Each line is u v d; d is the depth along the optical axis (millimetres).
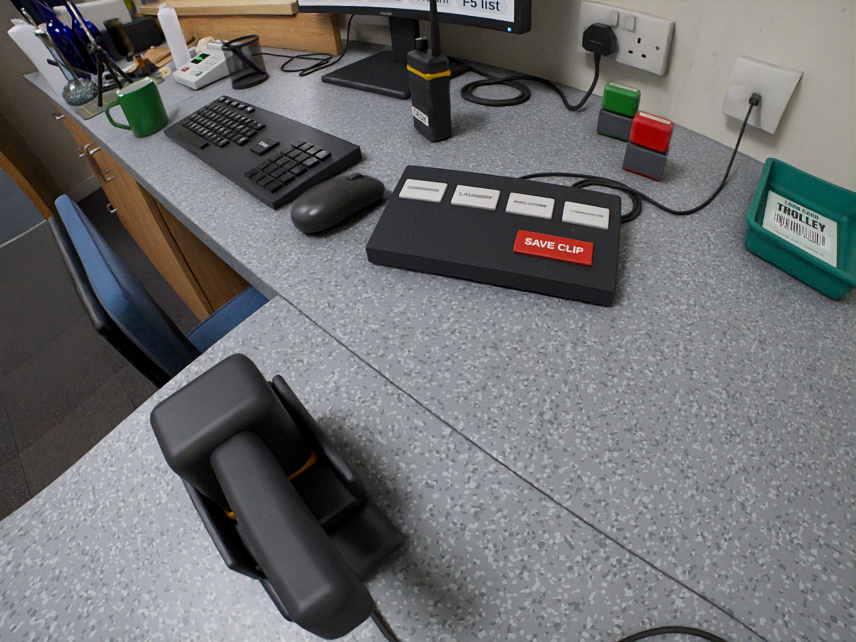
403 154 565
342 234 464
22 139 1985
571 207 413
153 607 232
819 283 369
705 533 249
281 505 168
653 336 358
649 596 228
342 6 720
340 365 357
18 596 236
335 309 396
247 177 531
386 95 701
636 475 283
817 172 498
